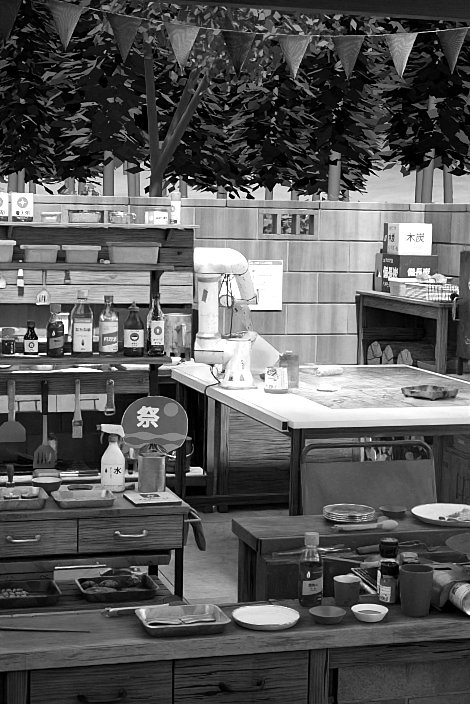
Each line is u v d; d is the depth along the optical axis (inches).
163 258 324.07
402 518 180.65
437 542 174.38
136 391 198.58
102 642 126.29
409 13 240.80
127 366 306.67
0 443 320.83
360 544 171.45
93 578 193.24
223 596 245.03
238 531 175.76
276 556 166.83
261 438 314.23
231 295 252.63
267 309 335.38
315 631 131.11
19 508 180.70
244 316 270.72
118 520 183.39
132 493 193.11
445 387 246.80
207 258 247.52
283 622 133.03
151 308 197.79
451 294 300.84
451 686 146.72
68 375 195.58
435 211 338.60
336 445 205.90
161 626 127.52
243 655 129.90
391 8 239.79
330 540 170.27
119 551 184.59
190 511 192.50
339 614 134.97
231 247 331.56
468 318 287.79
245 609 135.85
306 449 204.53
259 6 234.53
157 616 133.41
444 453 294.45
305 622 133.76
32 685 124.51
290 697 131.68
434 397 239.91
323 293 339.28
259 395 242.99
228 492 313.33
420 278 309.79
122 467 193.55
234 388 250.11
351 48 240.93
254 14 782.28
